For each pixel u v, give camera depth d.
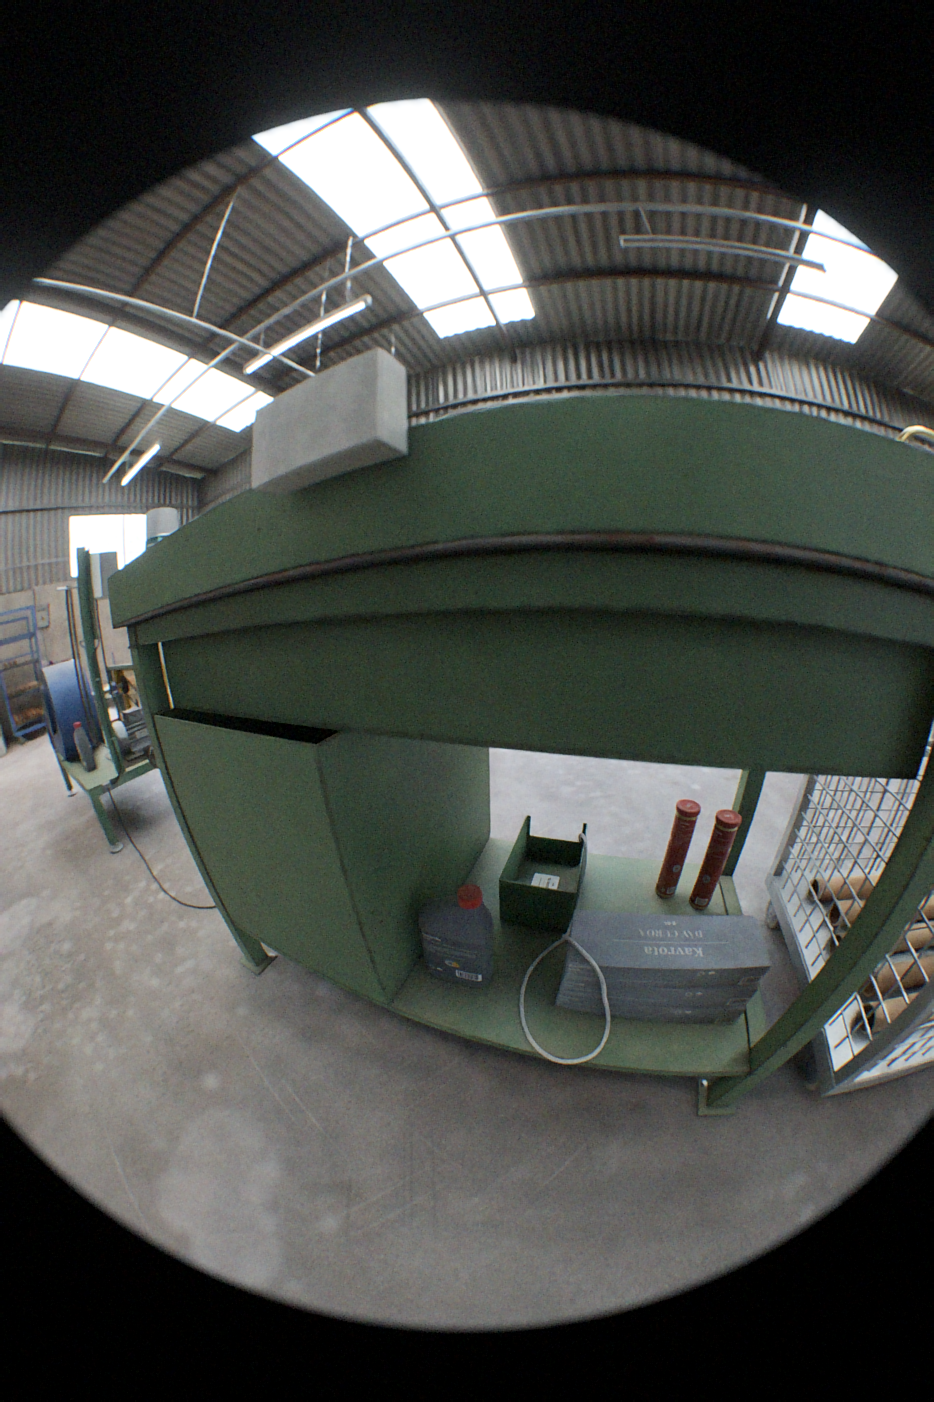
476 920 0.494
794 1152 0.175
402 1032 0.600
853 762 0.211
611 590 0.218
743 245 0.536
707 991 0.386
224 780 0.461
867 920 0.206
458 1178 0.303
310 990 0.684
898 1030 0.148
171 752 0.520
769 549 0.154
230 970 0.697
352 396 0.174
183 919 0.828
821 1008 0.224
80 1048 0.328
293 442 0.197
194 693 0.510
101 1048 0.360
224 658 0.450
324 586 0.296
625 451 0.168
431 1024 0.483
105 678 4.059
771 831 1.092
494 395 3.074
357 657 0.363
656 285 1.575
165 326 1.535
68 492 2.803
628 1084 0.442
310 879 0.448
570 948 0.465
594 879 0.792
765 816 1.187
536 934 0.656
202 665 0.478
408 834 0.554
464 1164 0.329
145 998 0.540
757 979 0.361
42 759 1.956
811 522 0.137
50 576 2.931
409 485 0.221
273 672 0.417
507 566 0.238
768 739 0.242
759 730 0.243
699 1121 0.324
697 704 0.259
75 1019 0.389
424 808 0.602
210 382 2.644
